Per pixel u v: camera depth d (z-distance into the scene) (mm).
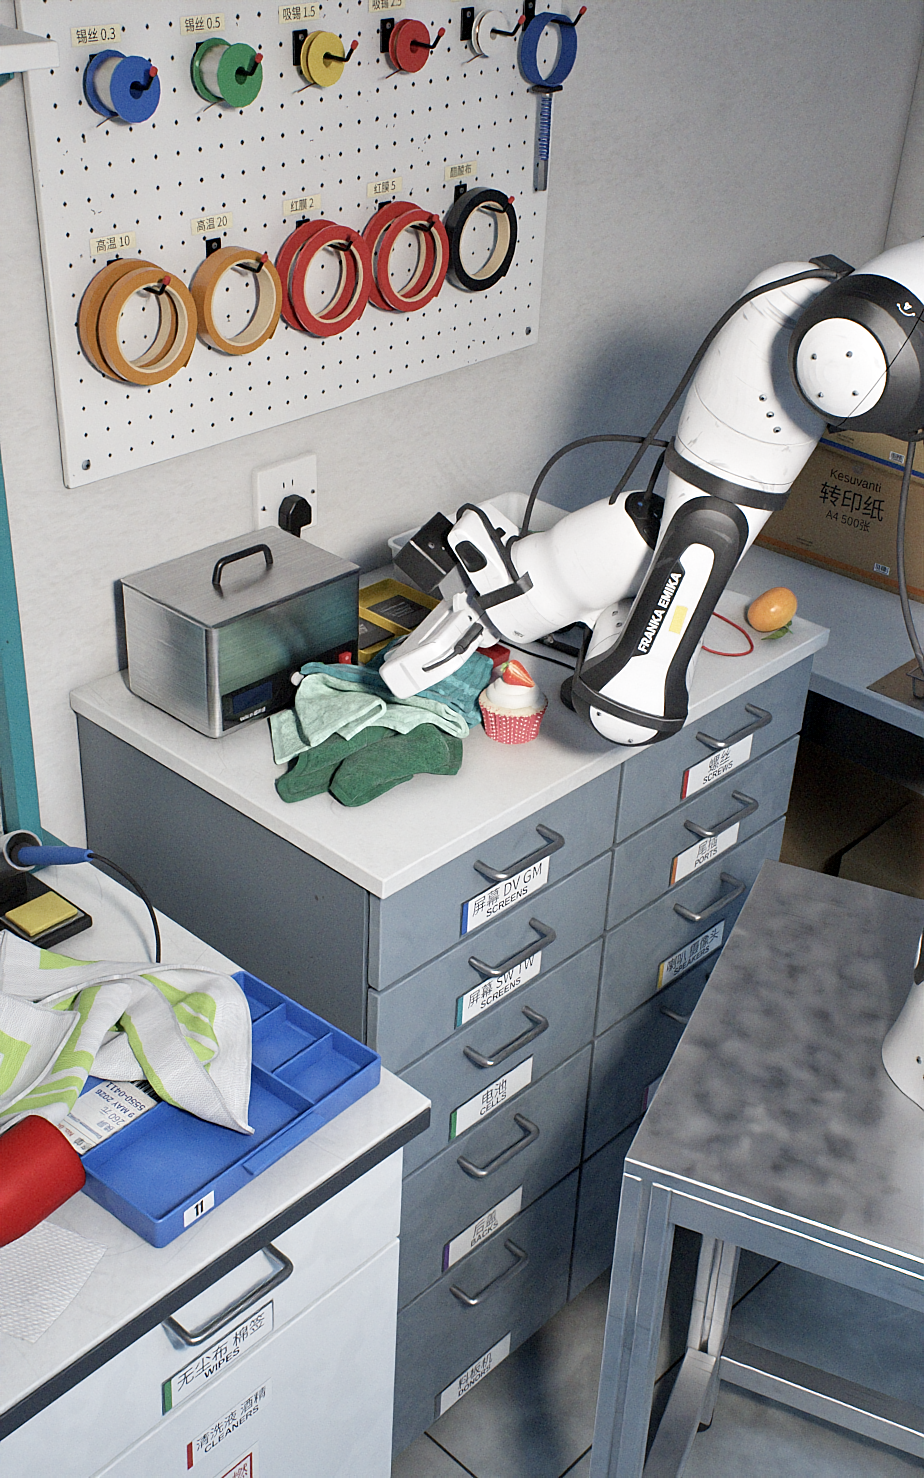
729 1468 2102
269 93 1662
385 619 1911
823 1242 1350
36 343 1593
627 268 2191
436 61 1802
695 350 2372
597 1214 2138
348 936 1592
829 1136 1421
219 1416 1465
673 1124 1424
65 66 1497
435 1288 1900
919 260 1198
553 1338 2245
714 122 2207
